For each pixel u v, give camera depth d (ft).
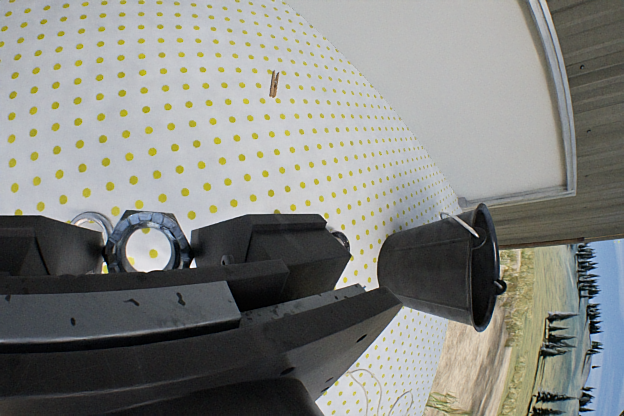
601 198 2.528
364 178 2.112
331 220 1.806
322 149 1.840
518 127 2.104
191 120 1.227
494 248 1.938
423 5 1.480
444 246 1.561
